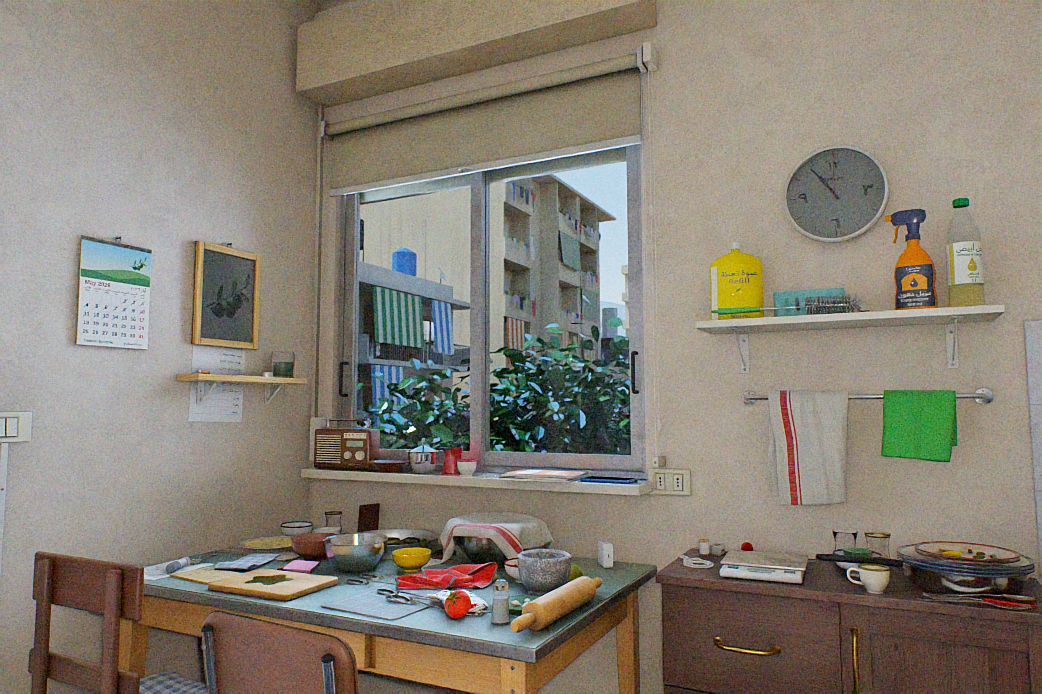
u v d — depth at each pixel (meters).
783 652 1.595
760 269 1.958
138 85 2.148
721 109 2.110
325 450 2.584
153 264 2.167
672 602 1.713
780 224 2.010
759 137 2.054
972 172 1.809
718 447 2.040
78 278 1.963
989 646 1.425
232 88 2.464
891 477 1.838
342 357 2.725
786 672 1.589
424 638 1.452
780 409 1.881
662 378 2.128
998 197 1.780
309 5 2.821
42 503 1.855
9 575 1.779
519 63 2.436
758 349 2.011
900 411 1.763
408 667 1.532
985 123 1.804
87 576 1.561
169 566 1.958
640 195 2.233
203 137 2.349
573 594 1.563
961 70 1.837
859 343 1.896
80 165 1.981
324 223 2.778
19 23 1.855
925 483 1.803
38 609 1.602
